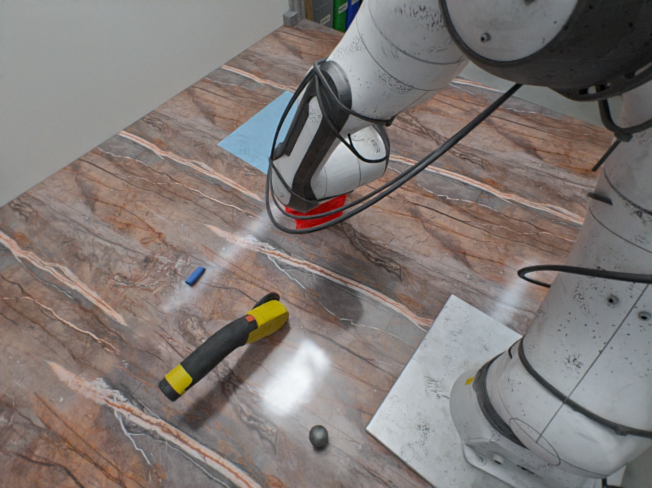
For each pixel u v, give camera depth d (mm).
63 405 678
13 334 755
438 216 881
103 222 902
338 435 636
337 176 522
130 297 791
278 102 1131
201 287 798
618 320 262
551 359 302
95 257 848
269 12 1298
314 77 377
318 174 483
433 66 316
